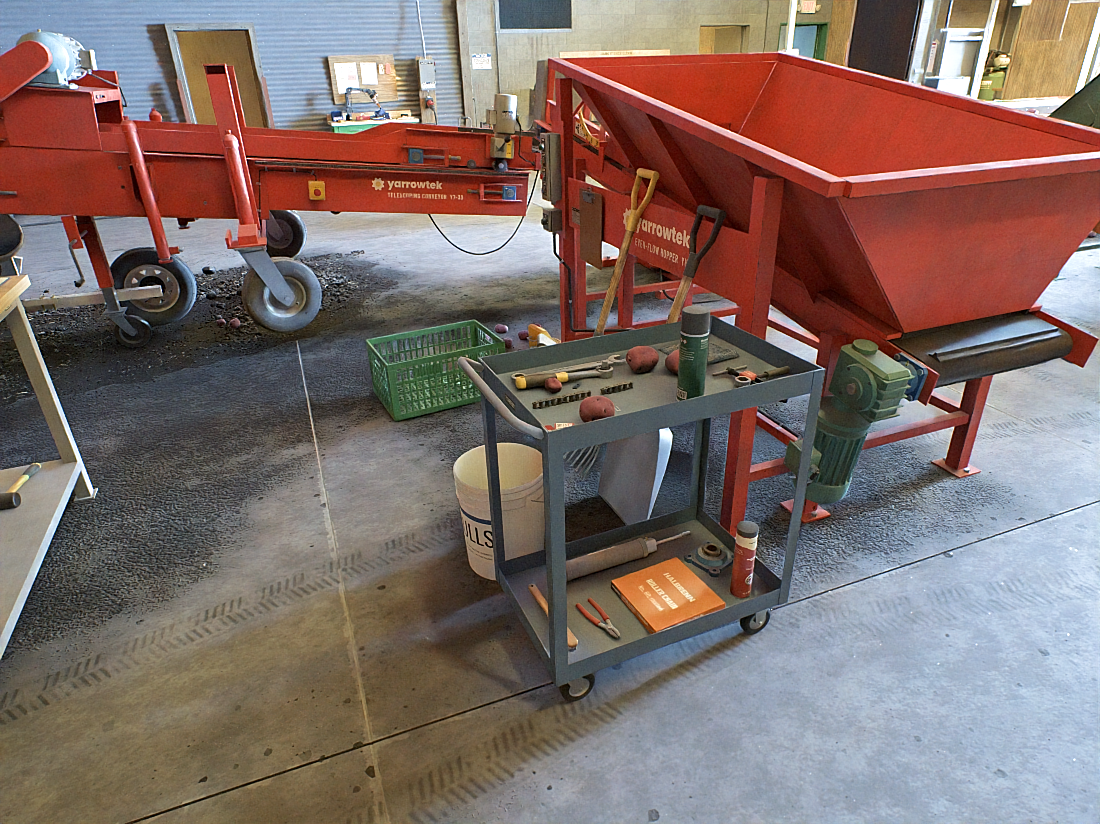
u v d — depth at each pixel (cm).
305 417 343.4
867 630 205.5
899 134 286.0
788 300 253.4
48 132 352.7
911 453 296.2
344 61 990.3
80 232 399.0
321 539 253.1
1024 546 238.4
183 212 388.7
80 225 397.6
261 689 192.0
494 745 174.1
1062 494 265.7
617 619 194.9
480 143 430.3
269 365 406.2
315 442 320.2
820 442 218.2
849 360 204.6
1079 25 887.7
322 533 256.4
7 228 428.9
